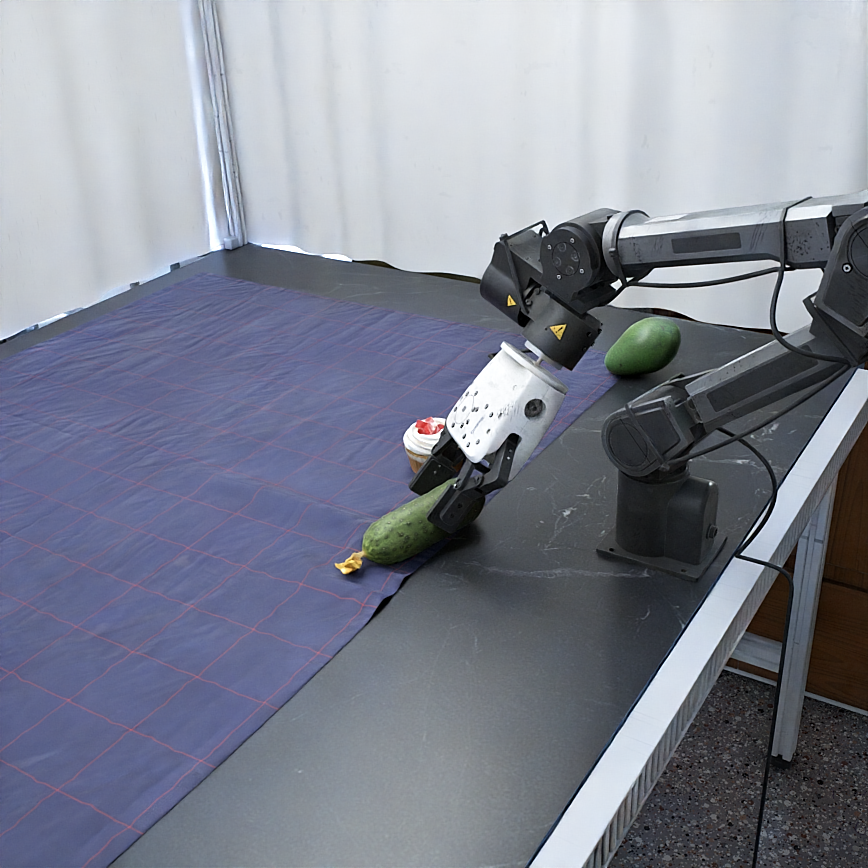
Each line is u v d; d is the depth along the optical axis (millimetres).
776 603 1776
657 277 1514
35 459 1214
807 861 1529
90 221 1632
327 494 1118
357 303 1601
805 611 1537
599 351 1408
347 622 927
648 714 818
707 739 1747
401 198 1669
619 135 1435
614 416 933
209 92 1779
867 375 1318
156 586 987
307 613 941
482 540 1031
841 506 1643
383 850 712
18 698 860
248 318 1567
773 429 1201
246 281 1709
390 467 1162
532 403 961
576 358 974
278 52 1691
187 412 1303
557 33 1437
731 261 819
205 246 1840
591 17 1398
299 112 1707
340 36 1613
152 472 1175
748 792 1646
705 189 1405
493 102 1523
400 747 795
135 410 1314
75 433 1266
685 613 919
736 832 1580
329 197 1763
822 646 1764
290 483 1141
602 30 1401
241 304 1619
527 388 952
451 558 1007
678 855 1548
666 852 1554
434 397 1309
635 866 1535
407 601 951
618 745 791
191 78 1729
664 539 976
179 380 1386
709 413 880
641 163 1442
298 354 1443
